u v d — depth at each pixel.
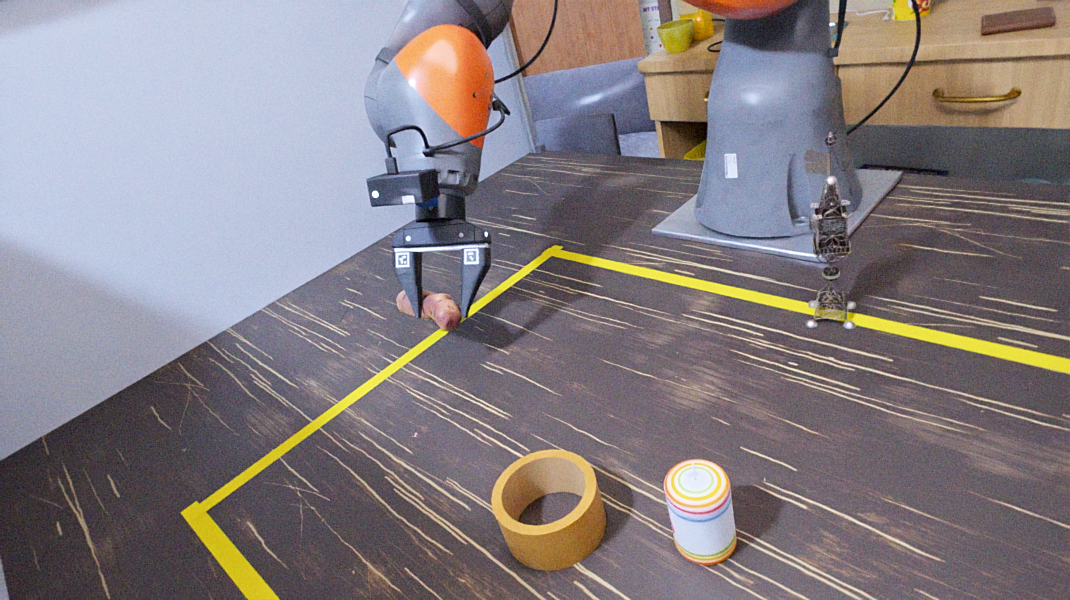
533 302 0.923
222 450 0.807
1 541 0.764
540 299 0.925
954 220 0.828
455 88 0.740
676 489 0.486
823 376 0.650
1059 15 1.186
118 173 0.949
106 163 0.936
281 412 0.846
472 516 0.611
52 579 0.685
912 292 0.727
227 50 1.015
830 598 0.461
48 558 0.716
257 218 1.107
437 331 0.921
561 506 0.594
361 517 0.647
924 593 0.447
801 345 0.699
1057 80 1.137
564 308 0.888
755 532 0.521
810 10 0.821
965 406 0.574
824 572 0.478
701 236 0.942
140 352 1.024
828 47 0.835
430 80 0.737
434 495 0.647
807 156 0.650
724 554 0.501
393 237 0.798
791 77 0.817
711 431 0.626
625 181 1.220
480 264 0.764
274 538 0.653
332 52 1.134
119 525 0.733
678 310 0.814
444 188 0.767
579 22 2.938
